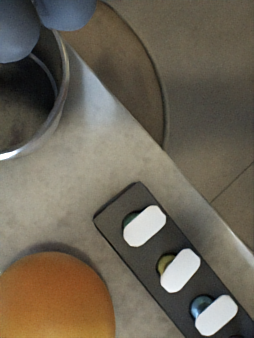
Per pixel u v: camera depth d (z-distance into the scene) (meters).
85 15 0.094
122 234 0.288
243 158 1.098
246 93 1.102
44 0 0.090
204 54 1.093
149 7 1.082
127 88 0.592
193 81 1.089
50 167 0.298
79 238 0.298
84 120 0.301
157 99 0.607
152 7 1.082
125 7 1.076
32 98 0.290
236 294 0.309
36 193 0.296
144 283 0.289
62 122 0.299
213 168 1.089
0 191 0.294
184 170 1.082
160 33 1.083
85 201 0.299
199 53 1.092
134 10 1.078
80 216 0.299
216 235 0.308
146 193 0.291
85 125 0.301
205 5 1.096
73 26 0.094
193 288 0.293
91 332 0.238
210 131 1.091
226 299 0.273
